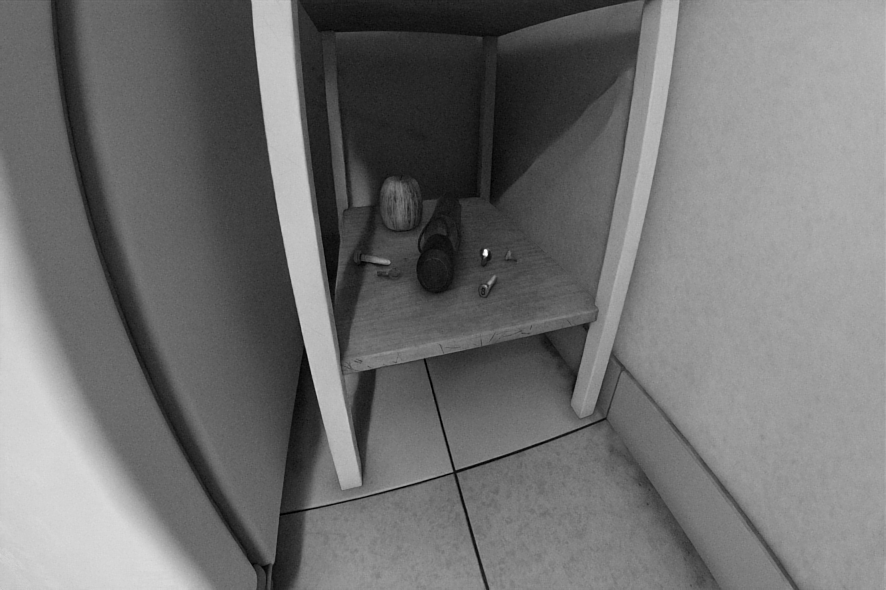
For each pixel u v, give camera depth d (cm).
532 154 54.2
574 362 46.9
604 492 32.4
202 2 16.7
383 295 36.1
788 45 14.7
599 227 39.8
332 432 28.5
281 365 33.2
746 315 21.9
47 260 6.3
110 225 10.1
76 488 7.9
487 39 55.5
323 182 63.5
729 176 22.0
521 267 42.4
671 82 26.1
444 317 32.9
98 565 9.7
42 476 7.1
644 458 33.8
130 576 10.6
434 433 38.7
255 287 27.6
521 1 32.9
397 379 45.8
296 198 19.6
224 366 19.9
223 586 14.7
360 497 32.1
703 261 25.7
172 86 14.2
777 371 19.2
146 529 10.1
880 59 8.3
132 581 10.8
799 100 15.0
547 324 33.2
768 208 19.0
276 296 33.9
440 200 50.2
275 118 17.3
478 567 27.1
